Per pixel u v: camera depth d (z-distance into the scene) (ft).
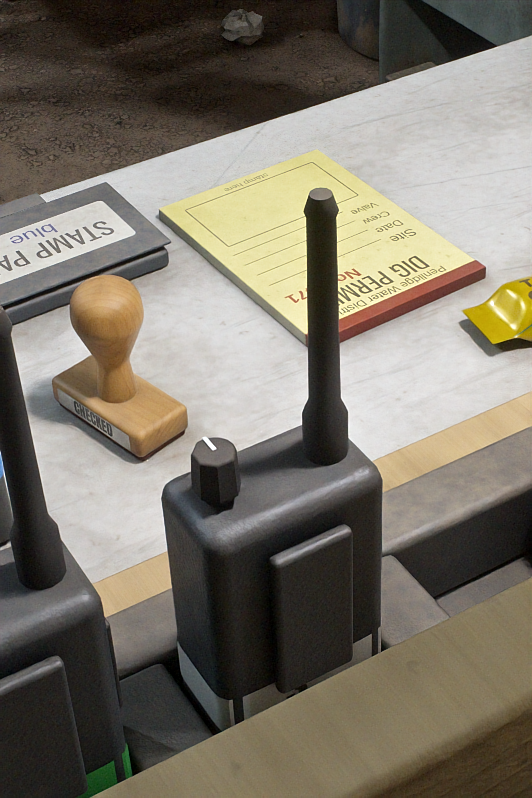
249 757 0.584
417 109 2.859
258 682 1.404
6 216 2.511
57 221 2.492
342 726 0.594
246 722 0.598
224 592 1.306
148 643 1.525
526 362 2.232
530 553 1.776
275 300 2.343
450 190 2.623
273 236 2.487
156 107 7.974
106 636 1.264
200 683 1.438
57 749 1.269
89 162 7.545
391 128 2.805
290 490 1.315
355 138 2.780
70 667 1.249
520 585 0.651
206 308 2.372
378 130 2.801
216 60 8.383
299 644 1.371
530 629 0.630
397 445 2.095
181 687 1.556
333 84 8.102
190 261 2.479
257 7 8.906
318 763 0.580
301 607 1.341
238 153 2.753
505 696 0.602
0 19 8.916
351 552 1.336
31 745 1.247
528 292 2.255
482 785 0.617
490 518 1.686
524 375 2.208
